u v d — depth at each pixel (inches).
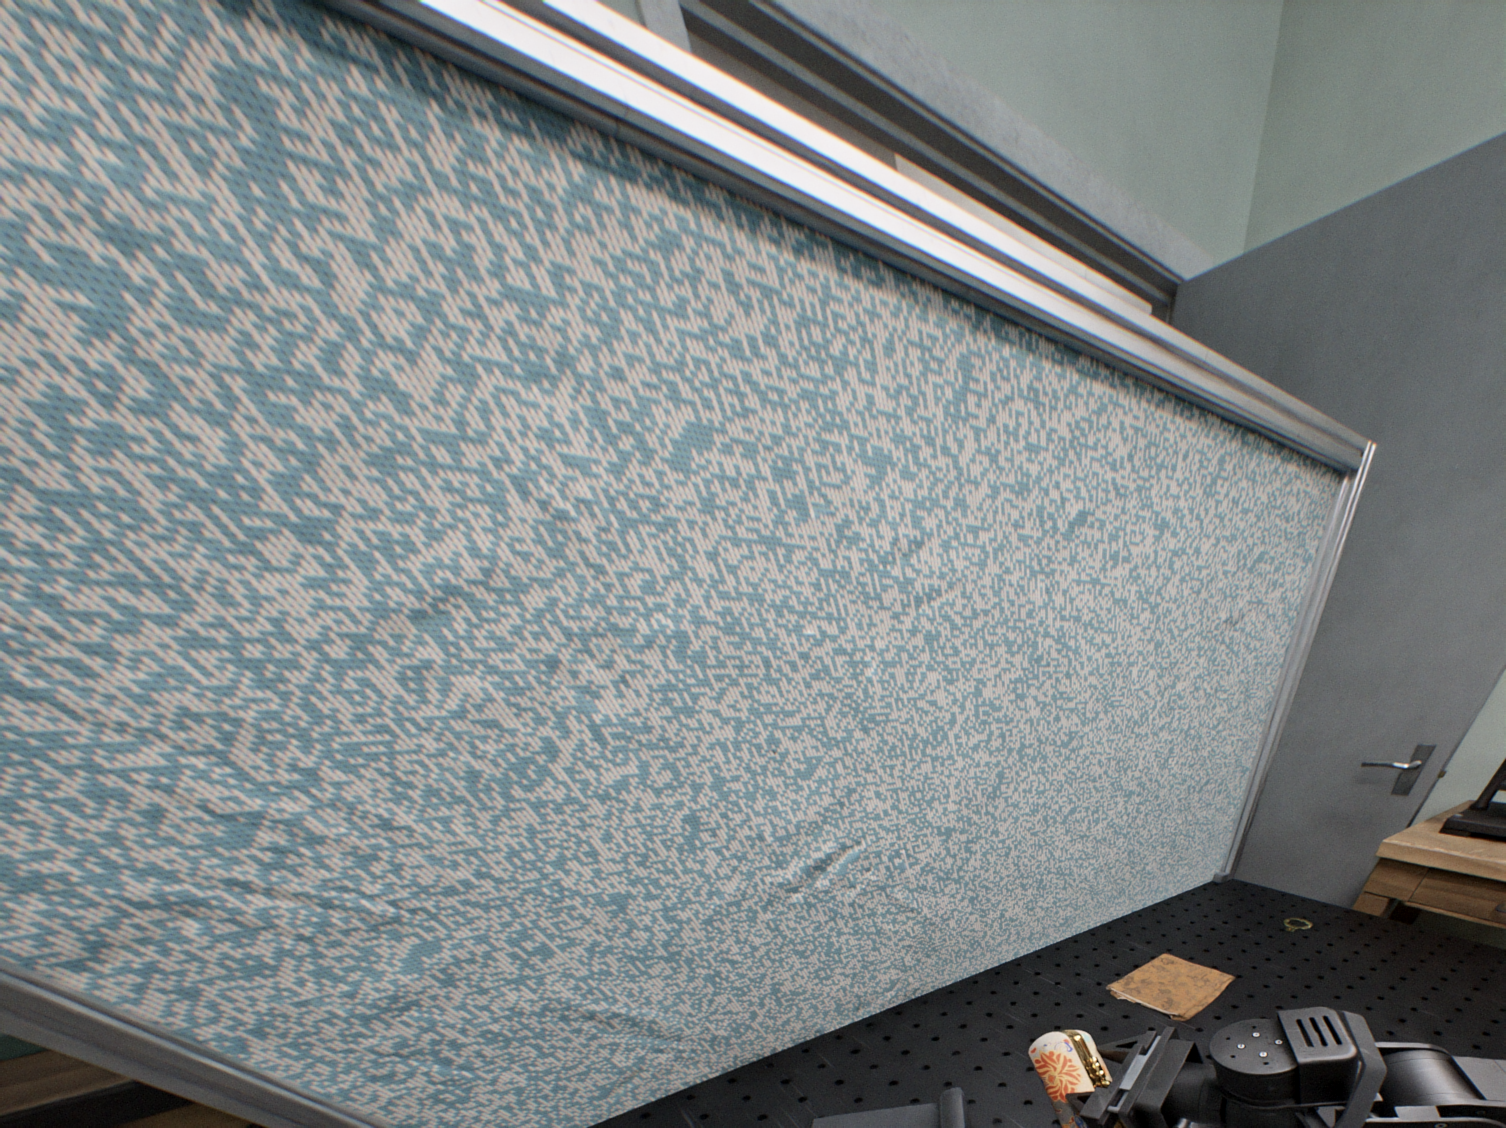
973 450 17.83
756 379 13.85
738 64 50.09
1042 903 35.80
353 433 10.85
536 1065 20.86
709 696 17.27
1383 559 44.16
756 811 20.38
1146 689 29.86
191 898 13.08
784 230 12.73
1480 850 41.09
